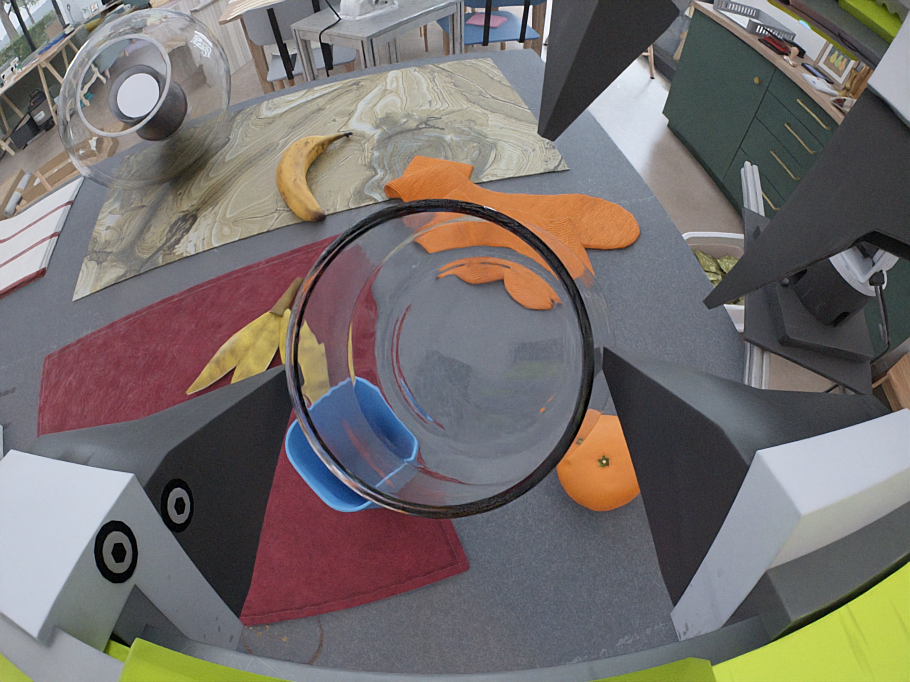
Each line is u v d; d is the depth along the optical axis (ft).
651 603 0.843
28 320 1.276
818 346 1.021
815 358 1.040
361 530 0.948
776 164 4.210
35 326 1.258
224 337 1.199
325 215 1.373
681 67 5.262
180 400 1.101
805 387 4.159
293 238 1.386
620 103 6.807
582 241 1.334
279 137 1.672
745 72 4.071
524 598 0.872
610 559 0.906
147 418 0.212
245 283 1.291
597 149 1.591
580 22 0.287
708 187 5.752
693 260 1.321
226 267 1.339
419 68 1.921
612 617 0.836
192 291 1.286
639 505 0.965
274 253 1.358
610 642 0.805
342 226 1.402
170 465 0.169
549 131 0.374
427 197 1.407
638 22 0.296
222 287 1.288
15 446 1.001
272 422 0.291
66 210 1.587
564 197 1.417
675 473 0.208
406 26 3.611
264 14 3.802
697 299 1.246
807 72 3.371
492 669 0.790
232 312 1.240
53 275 1.389
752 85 4.059
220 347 1.183
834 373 1.013
